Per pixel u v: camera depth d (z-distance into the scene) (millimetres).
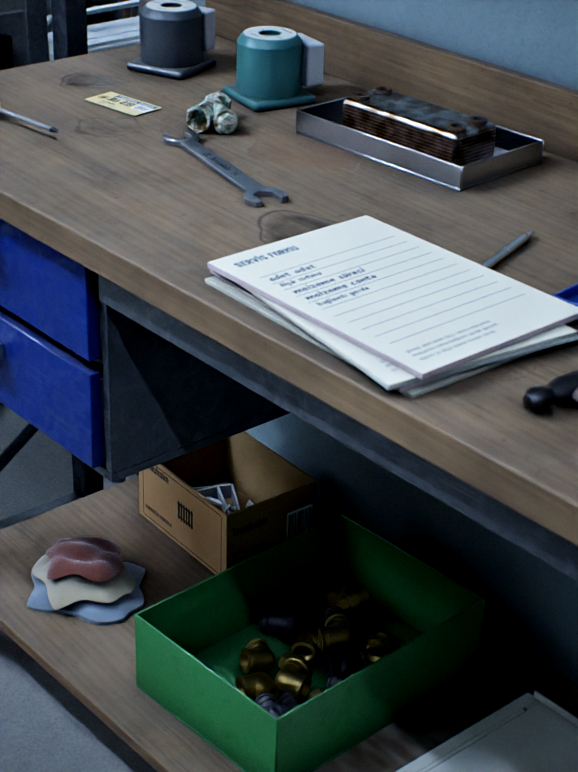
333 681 2045
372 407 1308
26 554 2344
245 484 2495
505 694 2078
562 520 1170
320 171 1790
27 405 1849
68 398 1764
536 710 2044
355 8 2091
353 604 2185
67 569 2210
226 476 2537
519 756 1963
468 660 2096
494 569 2202
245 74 1989
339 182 1759
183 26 2086
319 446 2442
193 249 1572
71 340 1720
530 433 1248
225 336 1448
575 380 1282
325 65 2142
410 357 1317
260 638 2113
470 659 2098
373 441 1361
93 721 2248
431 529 2285
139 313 1602
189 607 2086
